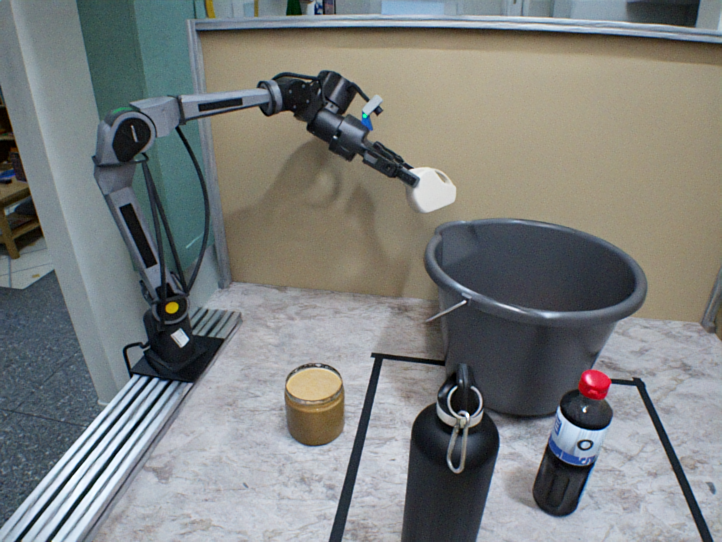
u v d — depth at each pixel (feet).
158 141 4.709
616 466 2.149
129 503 2.000
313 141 3.168
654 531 1.830
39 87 3.850
